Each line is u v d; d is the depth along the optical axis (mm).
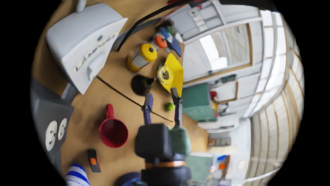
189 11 698
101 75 224
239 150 2405
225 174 898
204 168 1228
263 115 1862
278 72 595
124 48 319
